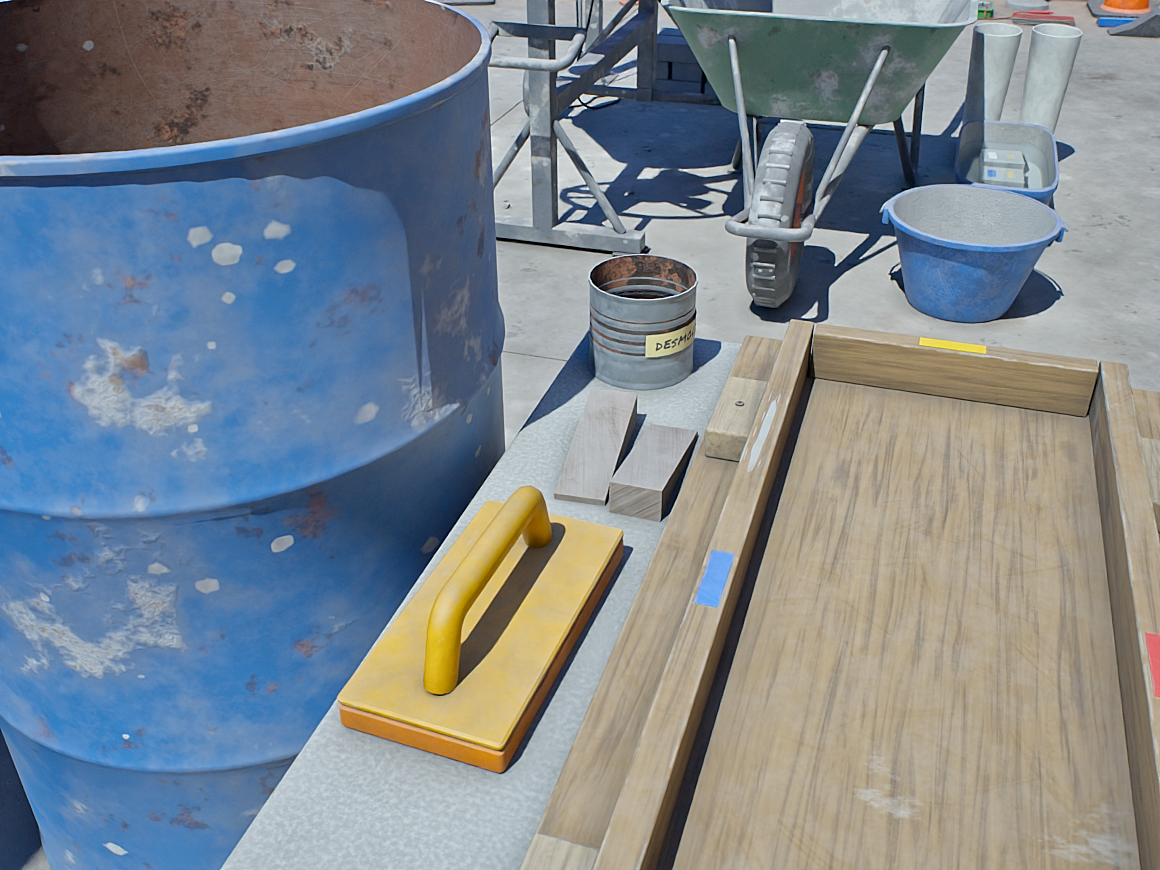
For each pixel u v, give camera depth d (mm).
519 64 2359
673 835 664
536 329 2347
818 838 662
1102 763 708
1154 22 4388
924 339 1081
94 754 1011
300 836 687
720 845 658
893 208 2371
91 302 768
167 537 876
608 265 1170
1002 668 779
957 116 3571
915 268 2334
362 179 812
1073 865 646
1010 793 689
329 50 1210
